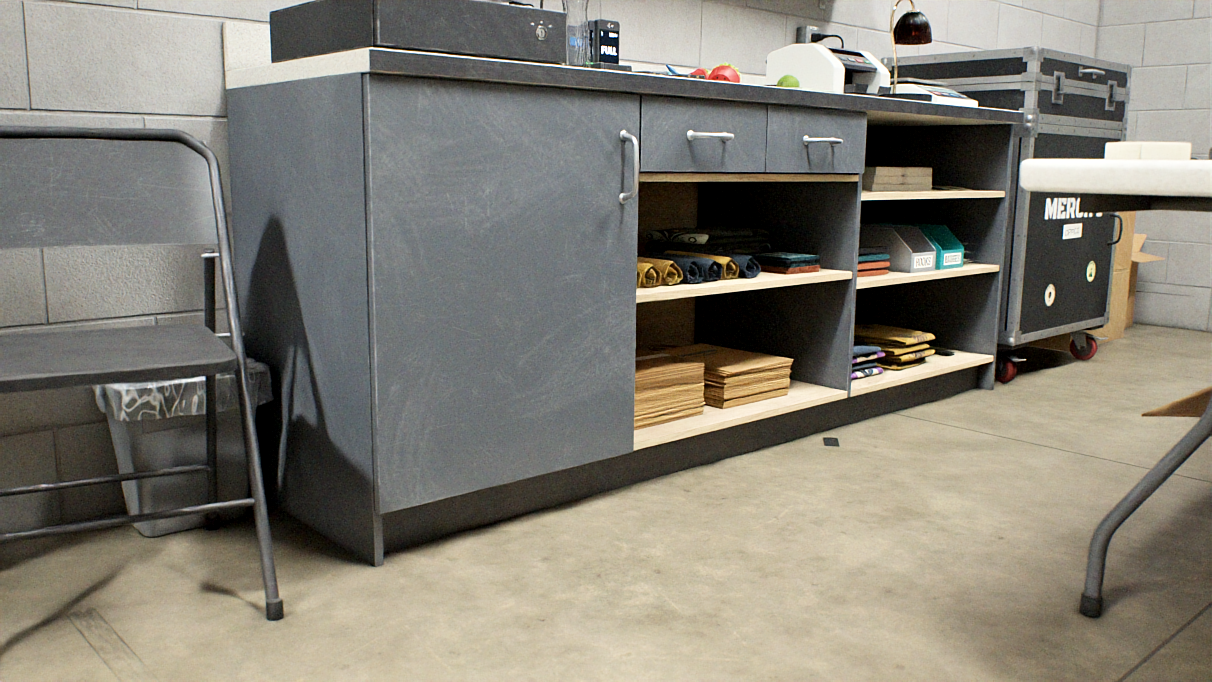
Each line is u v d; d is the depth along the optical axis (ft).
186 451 6.316
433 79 5.664
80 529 4.944
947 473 7.876
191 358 4.767
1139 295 15.763
